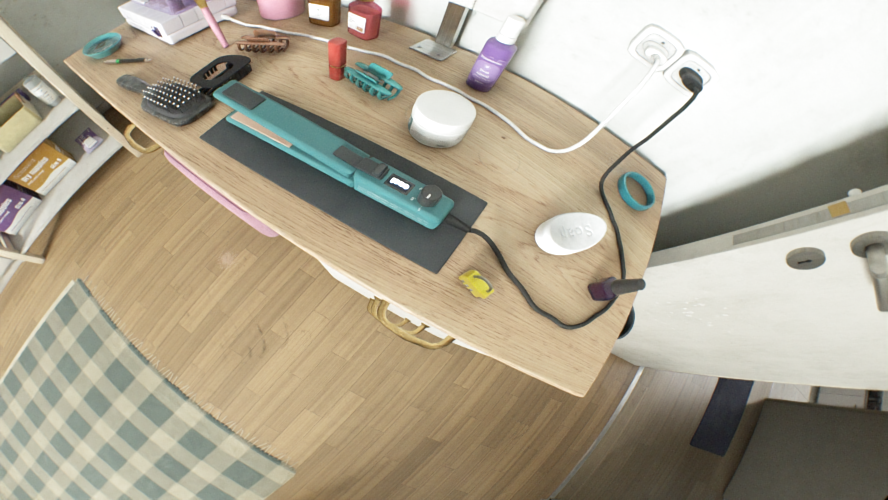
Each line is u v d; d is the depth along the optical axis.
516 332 0.281
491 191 0.333
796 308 0.239
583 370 0.275
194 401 0.740
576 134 0.397
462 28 0.406
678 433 0.926
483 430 0.866
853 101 0.112
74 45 0.656
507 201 0.332
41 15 0.436
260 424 0.760
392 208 0.293
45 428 0.496
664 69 0.263
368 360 0.911
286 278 0.963
